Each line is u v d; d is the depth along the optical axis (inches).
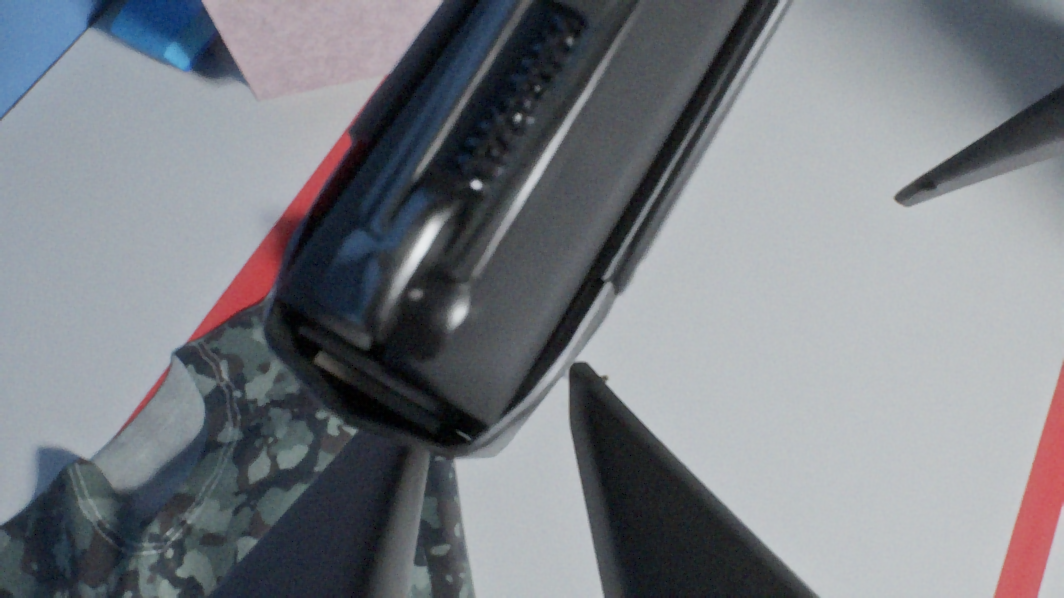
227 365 18.68
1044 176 22.75
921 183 4.98
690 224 21.20
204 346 18.79
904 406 19.95
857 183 22.11
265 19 16.99
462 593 17.27
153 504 17.06
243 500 16.99
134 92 21.05
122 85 21.09
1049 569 18.87
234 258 19.70
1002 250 21.78
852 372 20.14
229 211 20.13
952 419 19.95
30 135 20.35
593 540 3.70
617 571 2.91
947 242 21.72
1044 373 20.62
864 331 20.57
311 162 20.81
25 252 19.28
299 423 17.92
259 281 19.55
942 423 19.89
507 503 18.25
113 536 16.34
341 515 3.11
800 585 2.61
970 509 19.20
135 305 19.07
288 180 20.57
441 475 18.07
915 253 21.51
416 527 3.85
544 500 18.35
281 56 18.41
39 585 16.58
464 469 18.43
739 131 22.36
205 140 20.75
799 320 20.51
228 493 17.07
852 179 22.15
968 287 21.29
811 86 23.12
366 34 18.61
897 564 18.58
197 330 18.99
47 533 16.92
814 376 20.01
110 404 18.22
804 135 22.51
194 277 19.44
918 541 18.81
